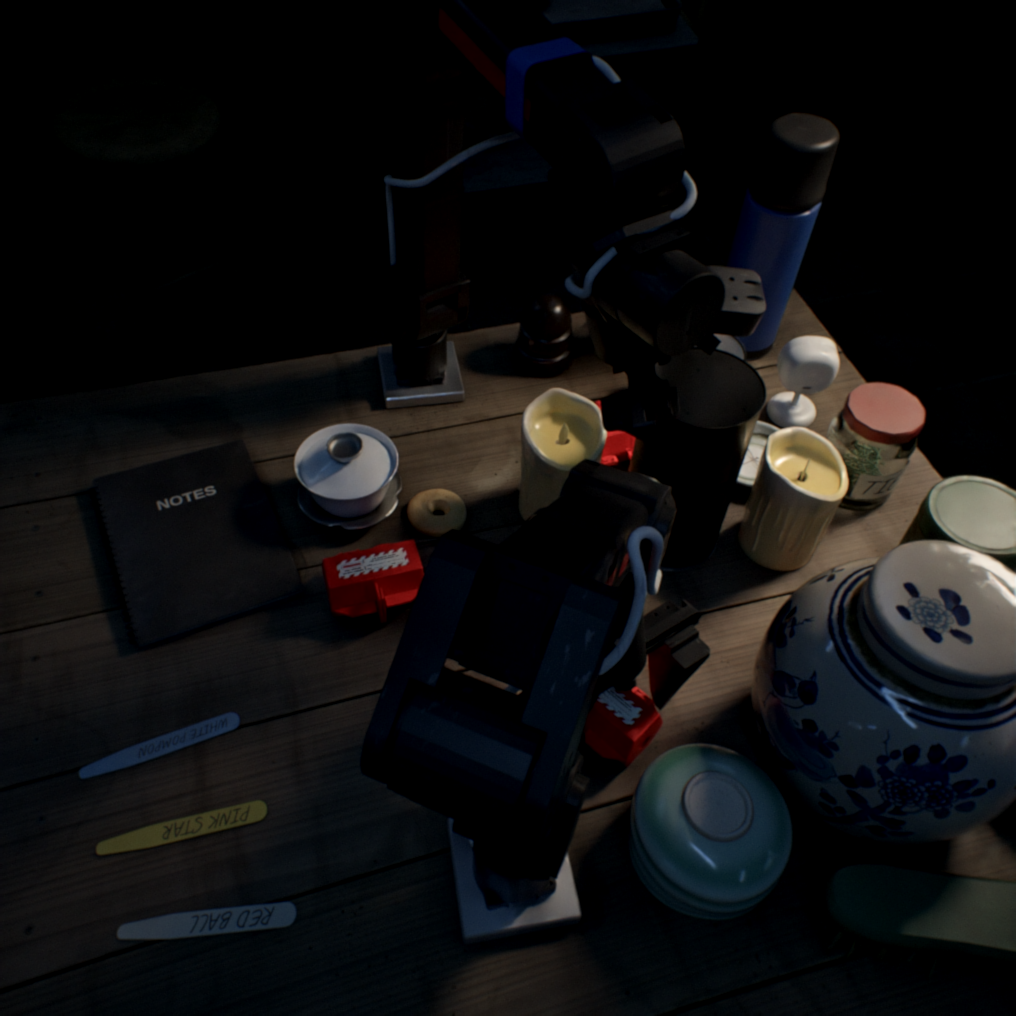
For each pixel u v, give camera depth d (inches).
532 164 106.05
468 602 18.07
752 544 38.21
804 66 126.50
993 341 96.62
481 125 105.11
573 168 25.78
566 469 36.10
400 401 43.11
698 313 26.62
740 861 28.40
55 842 30.94
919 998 29.16
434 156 34.36
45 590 36.72
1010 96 97.69
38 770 32.35
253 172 97.60
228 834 31.18
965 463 86.29
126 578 36.56
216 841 31.04
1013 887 29.25
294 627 36.00
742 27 120.03
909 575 27.70
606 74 27.83
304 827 31.37
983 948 28.23
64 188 94.28
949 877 29.31
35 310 94.27
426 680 16.98
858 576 29.73
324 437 39.14
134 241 77.46
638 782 30.58
